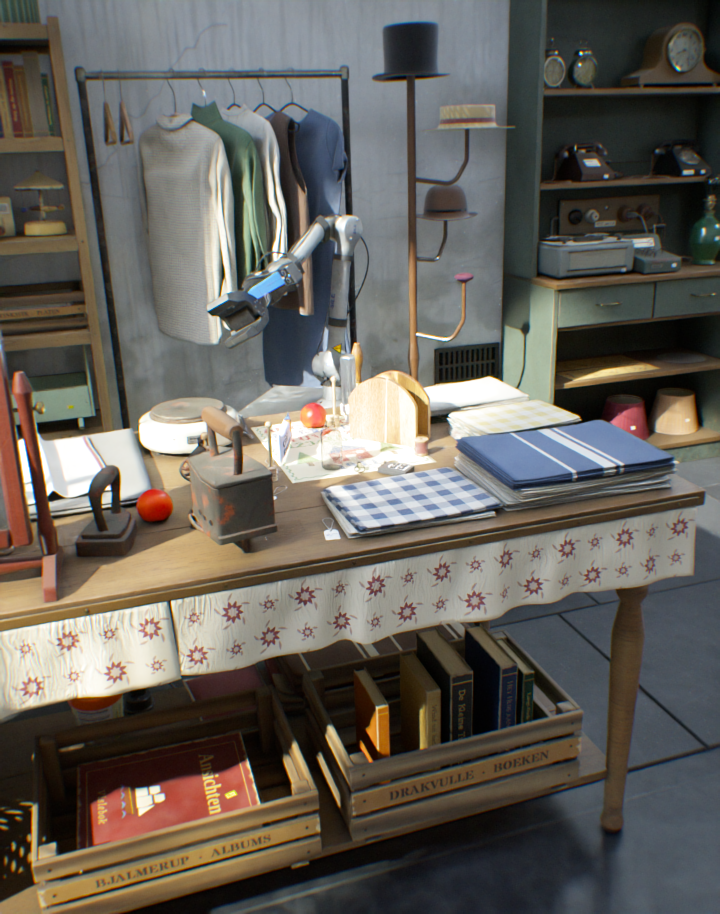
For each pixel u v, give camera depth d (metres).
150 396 3.325
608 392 3.958
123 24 2.898
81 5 2.842
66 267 3.083
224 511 1.240
